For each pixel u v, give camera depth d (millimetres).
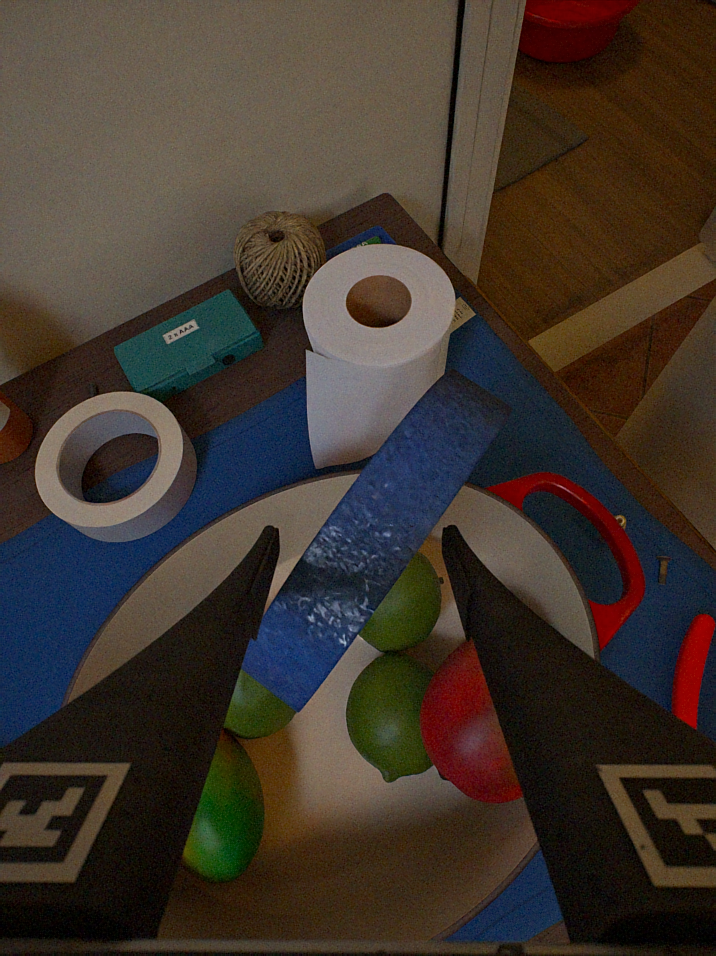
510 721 106
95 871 72
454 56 553
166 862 81
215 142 500
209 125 486
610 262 1500
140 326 562
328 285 430
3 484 505
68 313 556
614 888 70
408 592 378
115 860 74
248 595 144
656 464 966
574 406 498
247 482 489
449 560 170
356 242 578
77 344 590
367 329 412
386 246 441
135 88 435
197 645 118
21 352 563
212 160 512
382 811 385
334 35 482
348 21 479
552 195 1600
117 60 415
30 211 465
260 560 162
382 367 402
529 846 280
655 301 1438
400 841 378
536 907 364
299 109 517
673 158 1624
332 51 491
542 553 346
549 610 371
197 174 514
